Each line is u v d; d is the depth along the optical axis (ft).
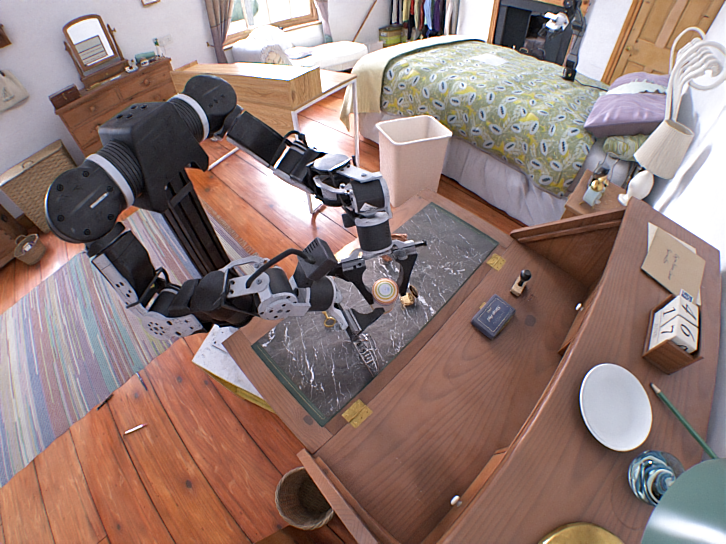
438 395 1.917
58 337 4.933
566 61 5.429
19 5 4.425
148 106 1.294
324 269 1.354
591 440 0.883
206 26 8.134
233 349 2.174
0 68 4.837
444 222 2.855
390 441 1.757
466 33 11.183
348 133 8.779
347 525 1.054
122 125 1.186
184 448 3.833
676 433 0.834
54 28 5.242
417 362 2.067
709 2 4.932
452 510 1.423
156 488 3.443
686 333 0.892
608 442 0.840
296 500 3.381
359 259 1.787
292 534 2.765
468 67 5.972
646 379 0.985
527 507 0.784
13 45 4.788
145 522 3.136
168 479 3.538
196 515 3.263
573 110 4.737
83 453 3.643
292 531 2.846
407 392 1.944
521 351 2.054
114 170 1.175
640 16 6.386
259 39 9.249
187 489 3.473
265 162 1.982
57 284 5.809
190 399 4.300
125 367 4.585
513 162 5.509
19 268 6.264
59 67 5.857
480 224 2.834
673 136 2.629
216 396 4.342
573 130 4.450
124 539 2.961
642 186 3.308
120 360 4.664
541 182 5.187
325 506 3.378
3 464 3.353
